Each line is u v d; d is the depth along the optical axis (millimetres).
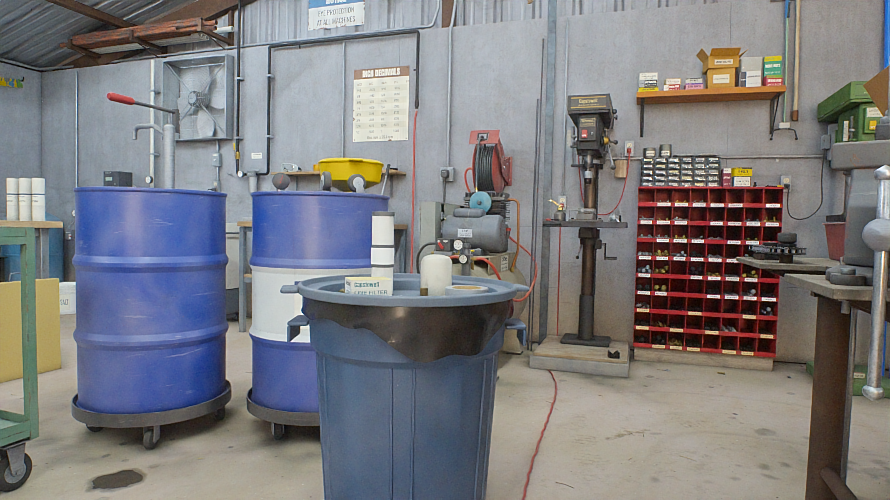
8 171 5597
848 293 796
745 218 3756
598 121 3475
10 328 2937
